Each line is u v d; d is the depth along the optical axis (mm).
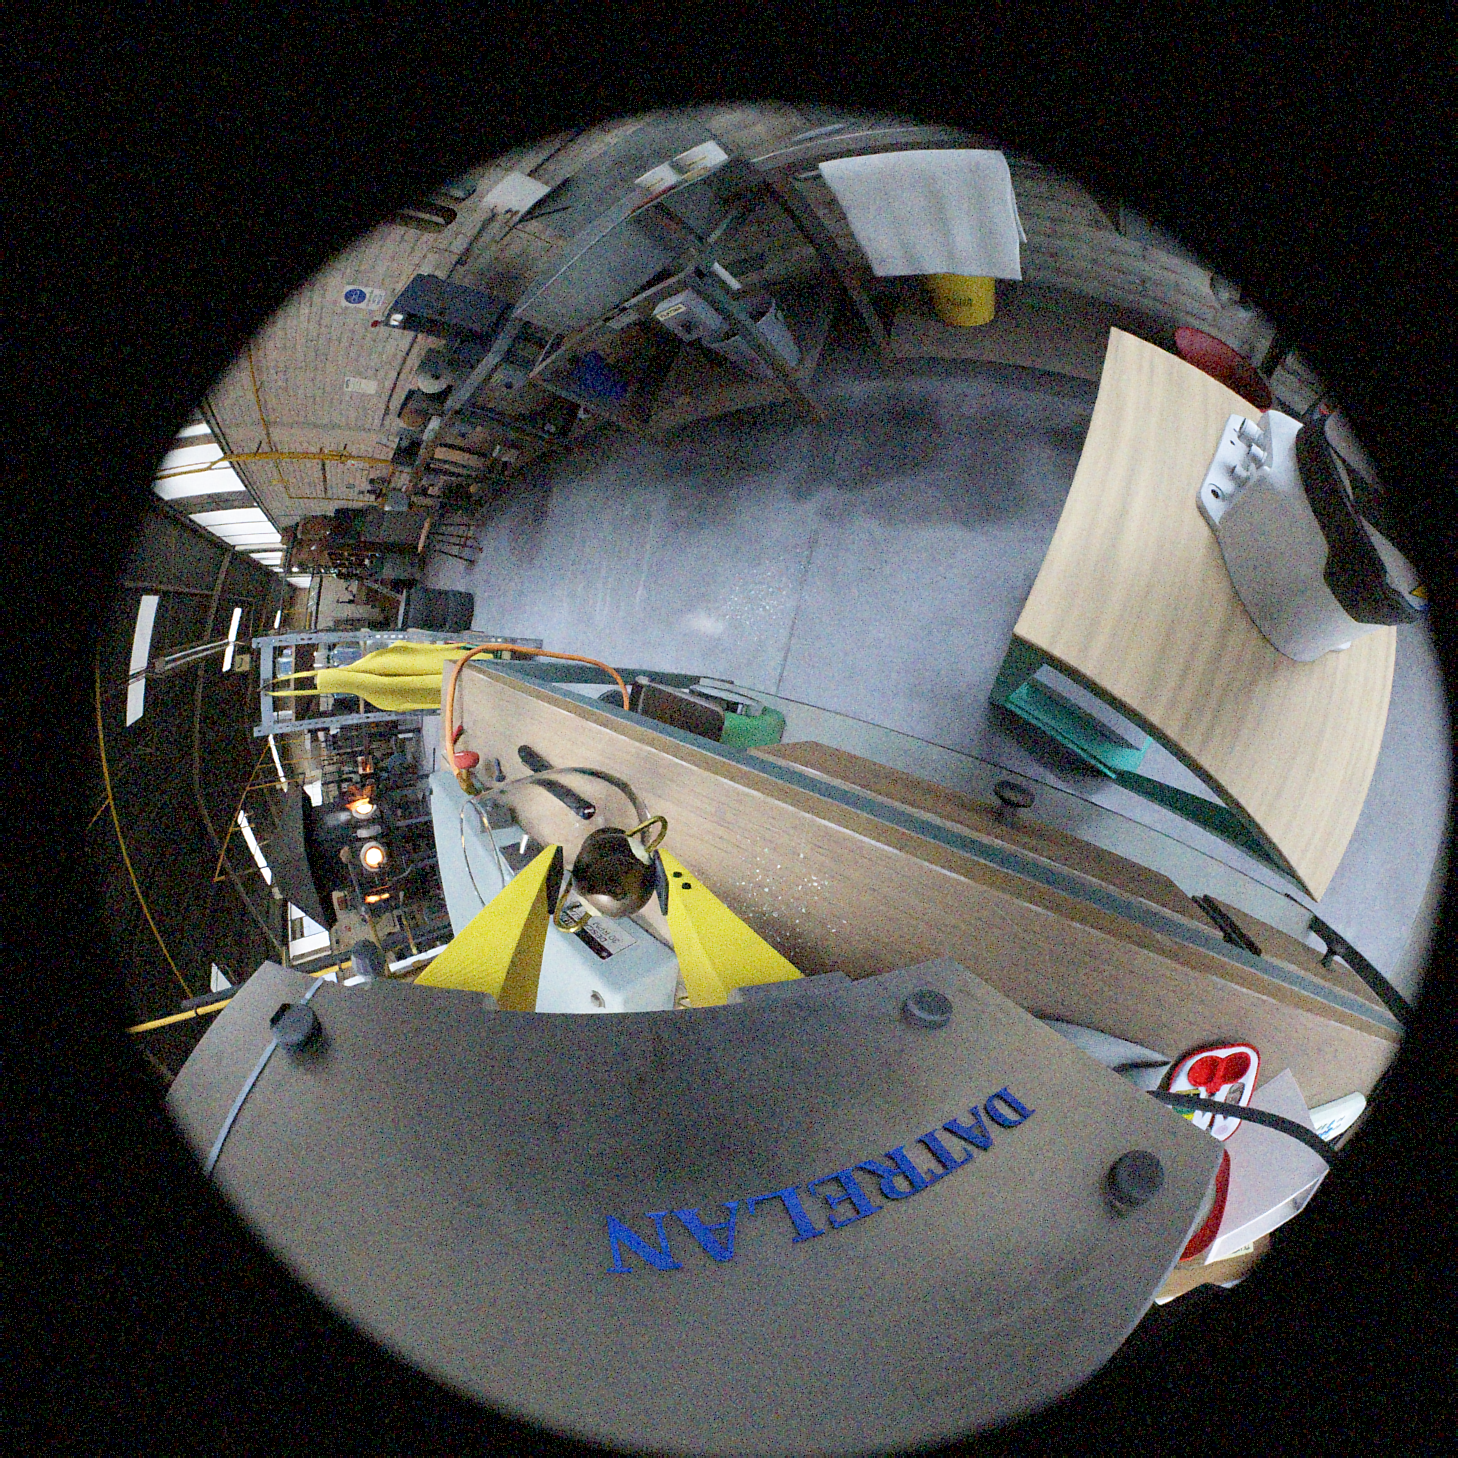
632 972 234
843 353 796
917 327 565
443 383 767
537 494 1784
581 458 1527
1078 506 168
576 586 1606
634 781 262
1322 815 79
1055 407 545
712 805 229
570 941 242
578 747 294
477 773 441
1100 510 160
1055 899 157
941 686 914
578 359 1091
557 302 343
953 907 166
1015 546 742
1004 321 425
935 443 767
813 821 197
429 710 1383
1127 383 99
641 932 275
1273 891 350
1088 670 192
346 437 933
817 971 209
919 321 552
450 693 429
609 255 240
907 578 905
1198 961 105
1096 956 130
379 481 1806
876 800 259
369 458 1338
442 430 990
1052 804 674
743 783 223
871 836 188
